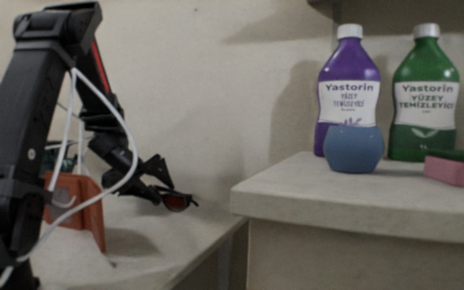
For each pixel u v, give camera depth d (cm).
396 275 19.7
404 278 19.5
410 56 39.8
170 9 65.1
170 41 66.0
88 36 34.5
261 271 23.9
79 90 46.6
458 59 44.6
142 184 53.0
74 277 29.4
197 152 66.5
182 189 69.3
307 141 56.4
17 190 22.4
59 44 30.3
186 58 64.8
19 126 24.7
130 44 70.6
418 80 38.6
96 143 53.3
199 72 63.9
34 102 26.3
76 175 43.1
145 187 53.4
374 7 48.8
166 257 35.9
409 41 47.3
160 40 67.0
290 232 22.5
